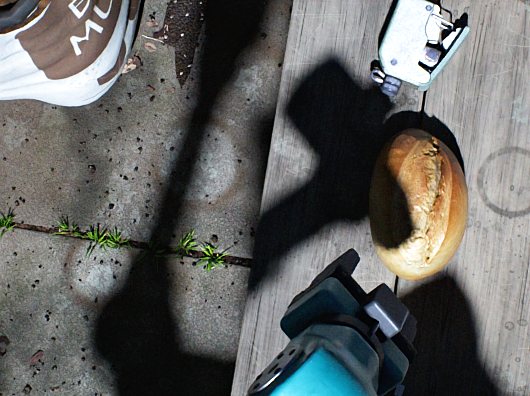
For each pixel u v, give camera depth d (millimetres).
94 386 2077
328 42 1308
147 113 2108
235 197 2086
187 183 2094
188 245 2086
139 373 2073
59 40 1814
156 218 2093
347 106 1301
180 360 2070
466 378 1270
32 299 2095
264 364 1285
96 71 1953
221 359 2066
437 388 1271
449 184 1215
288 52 1310
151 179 2099
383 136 1296
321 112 1302
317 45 1308
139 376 2073
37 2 1657
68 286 2093
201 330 2072
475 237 1281
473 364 1271
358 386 863
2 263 2104
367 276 1285
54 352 2086
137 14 2045
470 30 1299
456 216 1216
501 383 1267
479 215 1283
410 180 1213
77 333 2086
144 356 2075
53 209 2106
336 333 912
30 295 2096
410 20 1272
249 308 1291
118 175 2103
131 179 2101
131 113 2110
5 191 2114
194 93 2105
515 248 1277
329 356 861
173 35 2112
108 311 2085
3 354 2090
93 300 2088
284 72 1309
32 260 2101
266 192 1299
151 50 2116
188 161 2093
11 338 2092
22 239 2105
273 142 1303
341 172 1296
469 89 1294
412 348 993
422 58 1276
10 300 2098
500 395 1266
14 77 1875
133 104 2111
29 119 2121
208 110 2101
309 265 1290
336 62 1305
